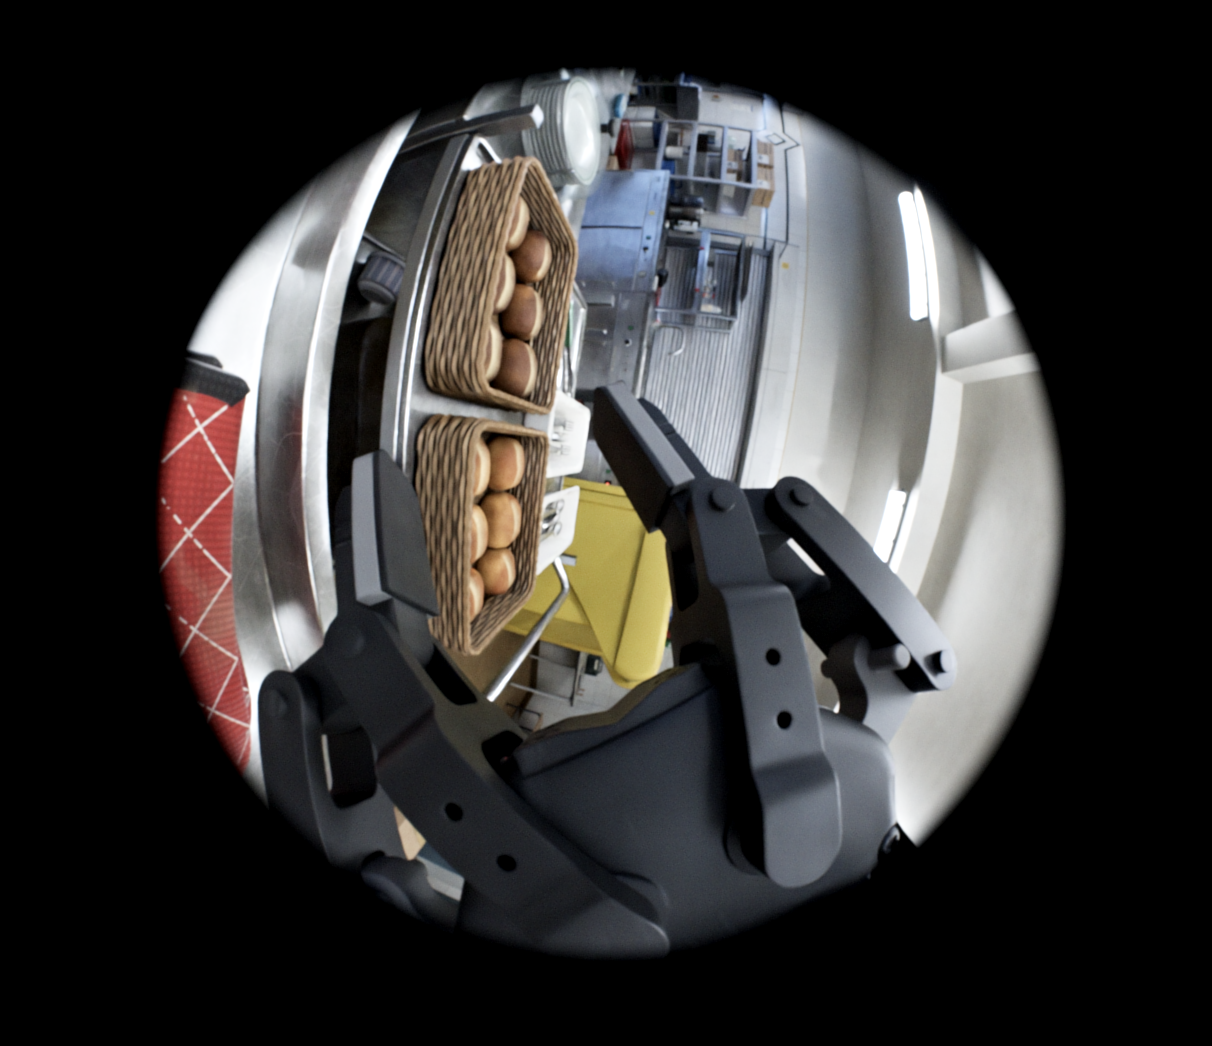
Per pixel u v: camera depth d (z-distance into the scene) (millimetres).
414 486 325
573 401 629
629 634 920
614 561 1075
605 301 713
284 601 195
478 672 2419
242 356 139
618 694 3728
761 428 2678
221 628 126
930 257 1272
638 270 2128
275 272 137
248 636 173
